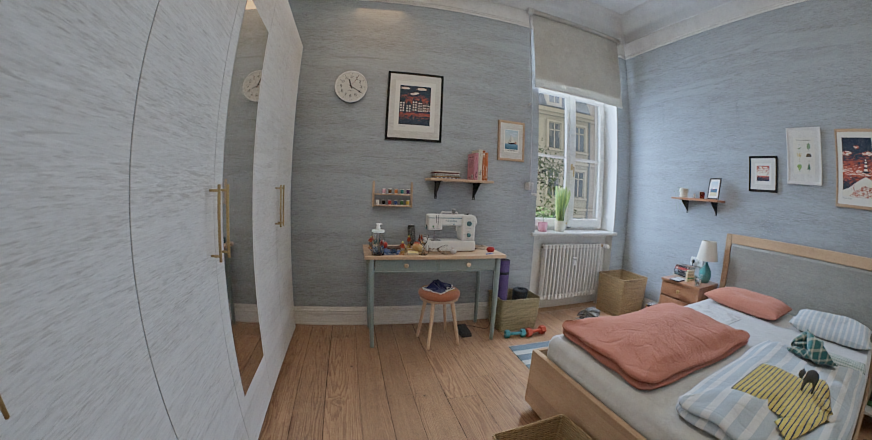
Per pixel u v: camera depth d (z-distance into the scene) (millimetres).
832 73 967
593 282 3563
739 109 1976
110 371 367
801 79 1282
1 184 145
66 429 199
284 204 2197
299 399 1666
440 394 1872
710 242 2221
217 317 971
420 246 2583
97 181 379
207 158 900
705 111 2366
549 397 1491
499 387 1954
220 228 953
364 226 2838
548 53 3065
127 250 484
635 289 3049
